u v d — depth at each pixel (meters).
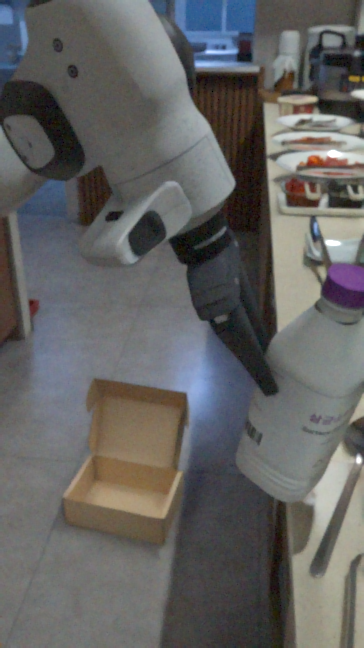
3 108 0.463
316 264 1.210
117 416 1.860
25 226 4.152
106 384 1.818
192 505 1.810
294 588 0.533
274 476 0.573
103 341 2.707
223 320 0.449
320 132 2.197
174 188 0.418
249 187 3.915
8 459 1.997
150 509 1.792
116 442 1.849
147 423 1.835
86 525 1.725
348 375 0.489
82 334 2.766
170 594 1.534
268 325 2.421
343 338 0.481
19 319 2.675
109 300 3.090
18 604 1.510
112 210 0.447
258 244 3.822
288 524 0.609
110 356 2.590
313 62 3.089
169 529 1.711
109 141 0.415
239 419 2.189
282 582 1.321
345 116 2.699
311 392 0.497
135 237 0.412
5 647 1.408
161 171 0.415
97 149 0.432
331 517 0.596
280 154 2.131
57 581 1.570
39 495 1.849
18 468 1.958
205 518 1.764
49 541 1.689
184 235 0.459
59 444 2.066
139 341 2.707
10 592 1.541
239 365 2.522
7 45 6.003
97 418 1.846
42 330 2.802
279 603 1.426
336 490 0.641
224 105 3.683
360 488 0.644
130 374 2.462
